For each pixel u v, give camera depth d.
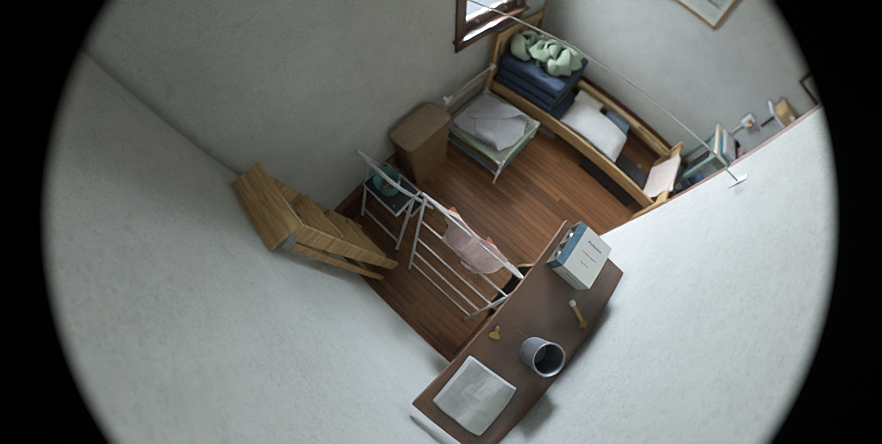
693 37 1.086
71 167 0.121
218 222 0.493
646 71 1.646
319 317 0.614
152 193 0.299
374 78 1.201
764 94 0.841
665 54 1.386
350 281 1.249
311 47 0.801
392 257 1.908
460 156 2.189
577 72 1.814
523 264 1.792
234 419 0.177
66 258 0.086
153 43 0.333
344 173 1.579
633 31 1.465
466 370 0.525
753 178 0.264
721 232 0.306
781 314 0.121
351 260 1.681
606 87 2.117
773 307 0.137
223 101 0.657
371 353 0.688
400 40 1.127
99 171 0.178
